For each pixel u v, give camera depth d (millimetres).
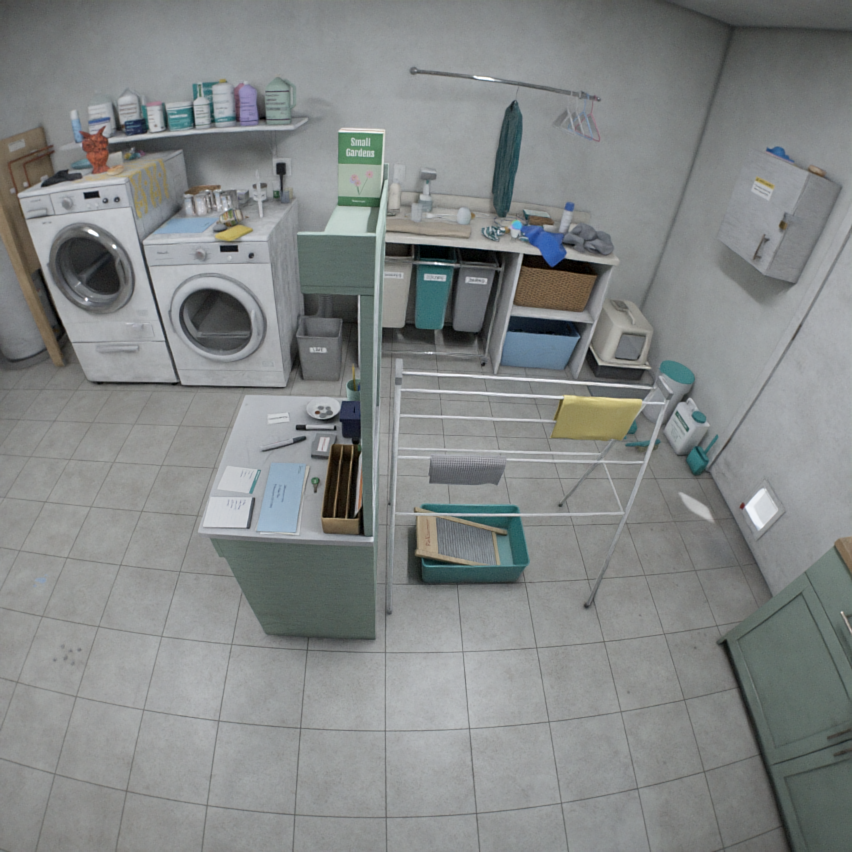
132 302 2200
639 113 2341
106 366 2475
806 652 1233
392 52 2103
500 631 1759
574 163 2587
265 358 2534
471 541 1959
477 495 2271
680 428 2581
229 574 1813
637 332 2899
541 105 2335
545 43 2076
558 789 1311
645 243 2973
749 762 1344
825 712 1090
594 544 2107
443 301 2777
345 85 2218
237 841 1091
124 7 1711
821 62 1399
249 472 1276
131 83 2024
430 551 1814
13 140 1862
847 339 1537
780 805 1198
